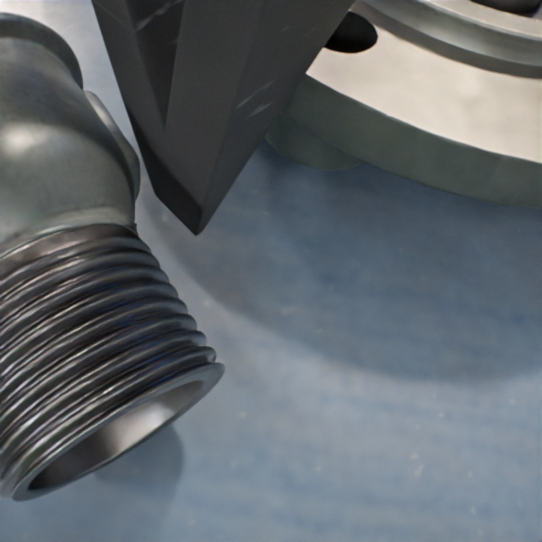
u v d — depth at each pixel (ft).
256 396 0.291
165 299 0.216
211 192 0.251
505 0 0.320
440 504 0.267
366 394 0.295
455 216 0.357
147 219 0.340
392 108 0.262
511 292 0.332
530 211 0.365
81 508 0.254
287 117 0.304
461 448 0.282
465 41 0.289
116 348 0.190
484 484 0.273
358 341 0.310
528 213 0.364
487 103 0.271
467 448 0.282
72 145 0.214
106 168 0.230
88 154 0.221
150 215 0.341
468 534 0.259
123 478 0.264
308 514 0.262
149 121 0.250
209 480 0.267
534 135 0.263
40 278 0.189
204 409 0.285
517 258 0.345
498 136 0.260
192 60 0.192
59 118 0.216
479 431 0.287
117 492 0.260
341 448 0.280
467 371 0.304
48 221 0.203
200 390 0.246
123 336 0.191
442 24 0.286
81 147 0.218
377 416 0.289
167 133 0.243
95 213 0.220
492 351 0.311
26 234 0.196
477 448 0.282
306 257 0.334
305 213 0.349
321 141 0.310
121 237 0.220
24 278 0.191
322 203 0.354
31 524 0.247
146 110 0.245
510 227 0.356
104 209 0.227
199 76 0.195
